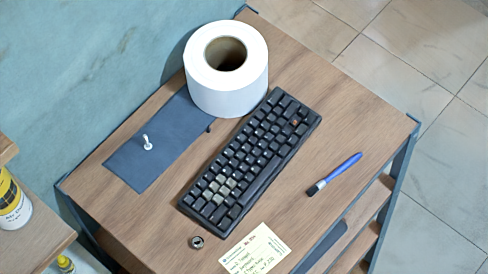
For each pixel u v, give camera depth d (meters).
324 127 1.458
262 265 1.337
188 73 1.411
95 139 1.460
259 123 1.434
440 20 2.733
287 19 2.770
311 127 1.437
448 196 2.416
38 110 1.256
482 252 2.322
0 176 1.072
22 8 1.076
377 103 1.476
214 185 1.378
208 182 1.386
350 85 1.498
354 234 1.639
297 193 1.398
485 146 2.489
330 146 1.439
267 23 1.578
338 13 2.771
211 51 1.461
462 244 2.338
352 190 1.395
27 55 1.148
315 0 2.804
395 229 2.375
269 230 1.368
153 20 1.370
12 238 1.189
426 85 2.610
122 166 1.442
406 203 2.413
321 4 2.794
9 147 0.942
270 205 1.391
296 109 1.445
